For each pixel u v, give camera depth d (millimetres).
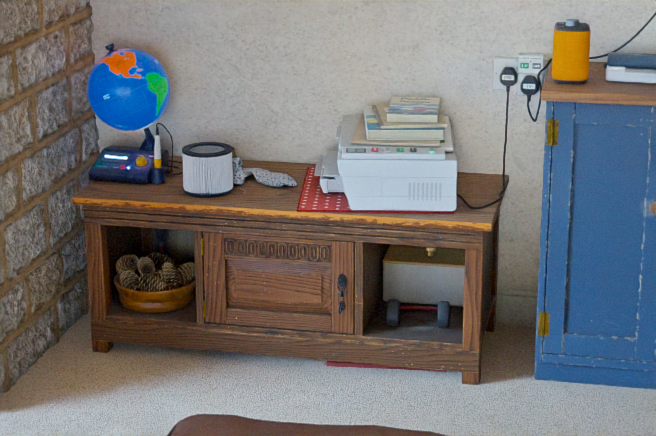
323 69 3969
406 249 3991
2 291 3590
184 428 2070
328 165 3797
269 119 4048
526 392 3645
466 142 3944
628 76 3505
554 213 3549
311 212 3616
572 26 3477
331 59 3956
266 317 3761
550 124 3482
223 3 3974
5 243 3595
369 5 3886
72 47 3952
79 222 4071
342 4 3902
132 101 3786
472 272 3595
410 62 3910
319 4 3916
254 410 3553
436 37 3873
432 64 3898
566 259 3578
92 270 3826
